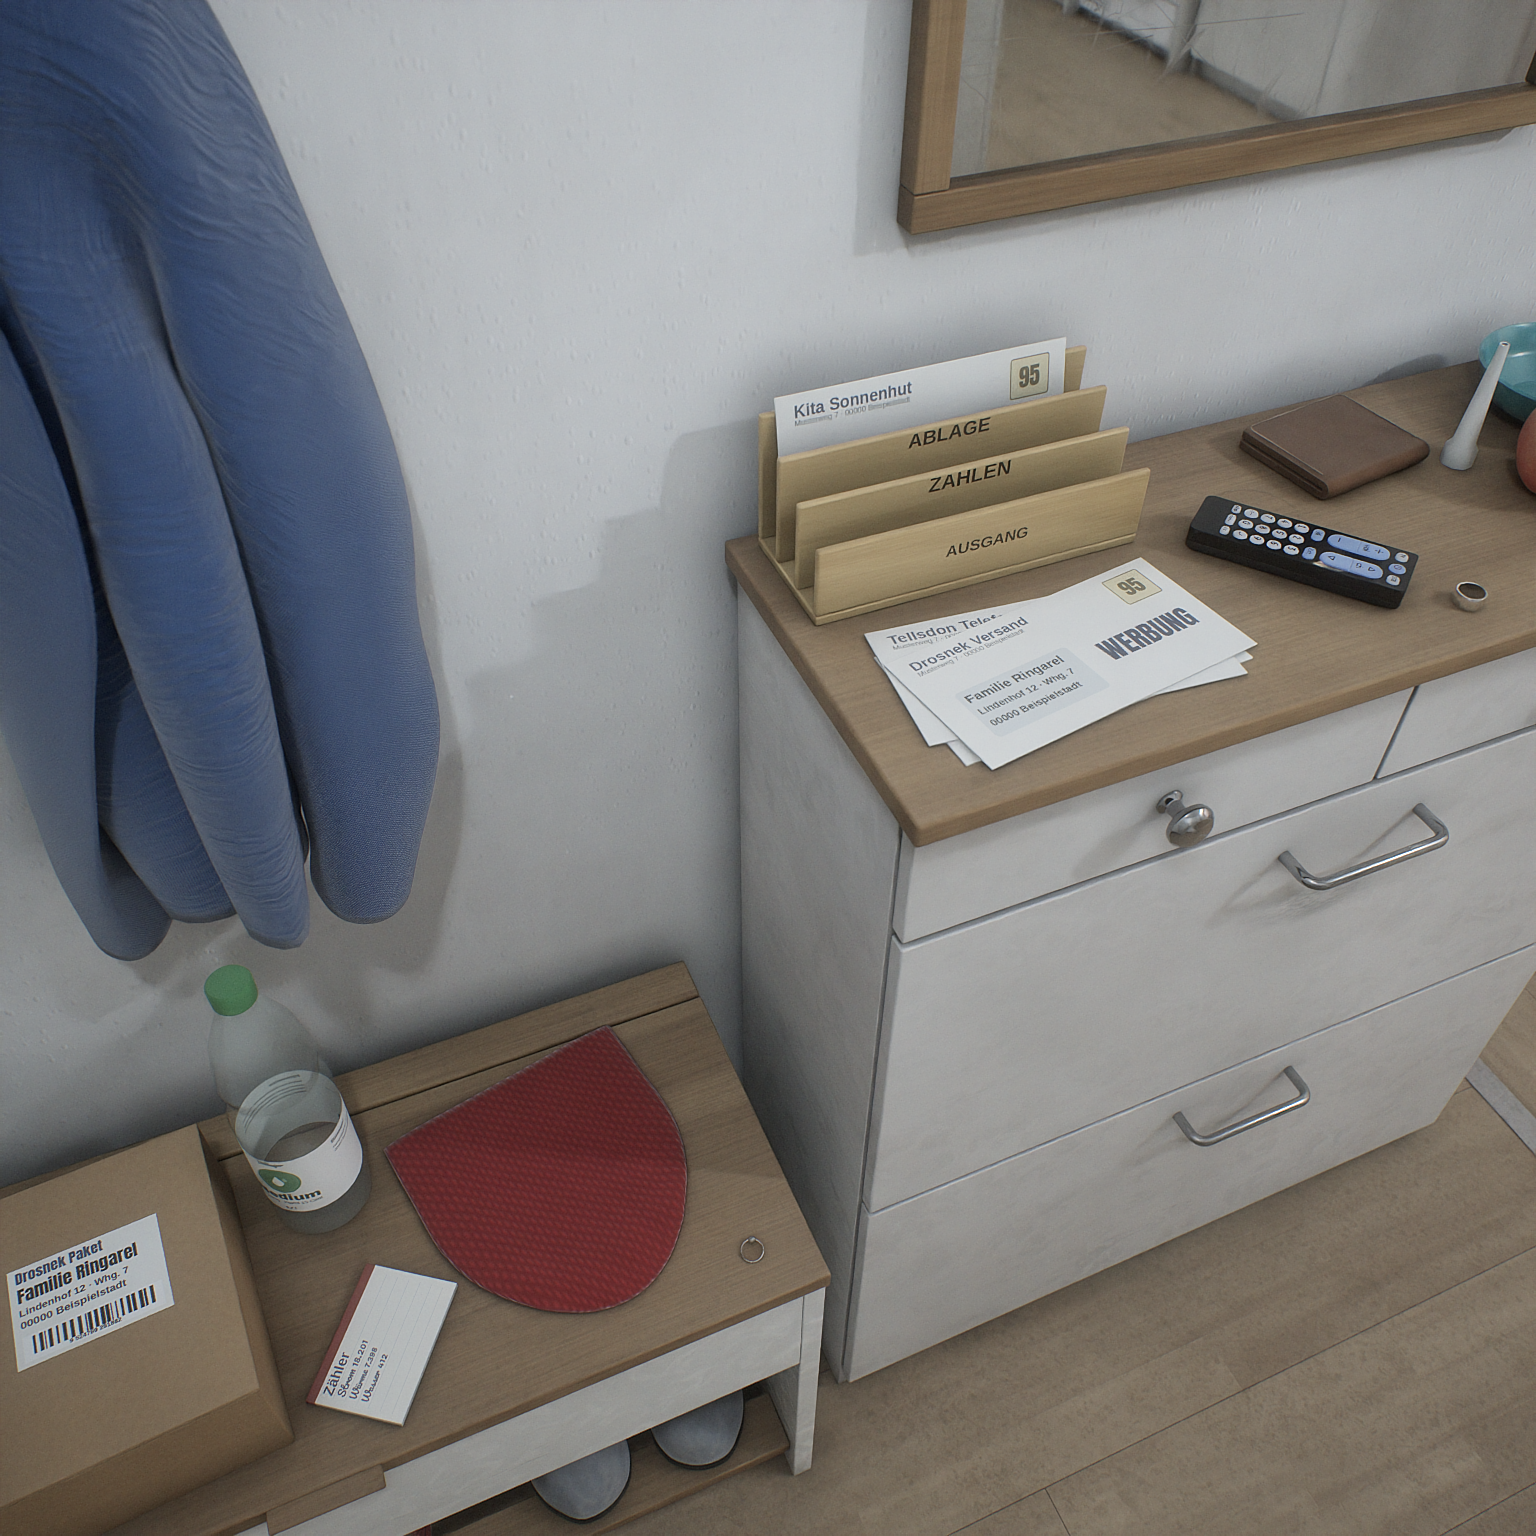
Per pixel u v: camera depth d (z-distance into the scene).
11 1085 1.065
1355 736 0.944
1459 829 1.112
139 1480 0.902
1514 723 1.027
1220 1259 1.551
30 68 0.536
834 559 0.865
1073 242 0.941
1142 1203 1.402
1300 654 0.885
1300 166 0.977
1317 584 0.929
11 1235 0.970
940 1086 1.042
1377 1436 1.417
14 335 0.602
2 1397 0.892
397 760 0.852
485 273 0.790
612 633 1.007
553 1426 1.055
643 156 0.782
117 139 0.567
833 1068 1.118
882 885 0.885
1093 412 0.958
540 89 0.735
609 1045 1.197
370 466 0.751
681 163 0.793
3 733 0.761
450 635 0.949
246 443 0.670
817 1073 1.171
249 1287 1.008
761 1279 1.056
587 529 0.937
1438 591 0.934
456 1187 1.098
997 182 0.862
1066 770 0.806
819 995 1.097
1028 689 0.851
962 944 0.916
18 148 0.551
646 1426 1.133
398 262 0.765
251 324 0.648
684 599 1.013
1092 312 0.989
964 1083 1.056
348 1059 1.209
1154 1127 1.276
